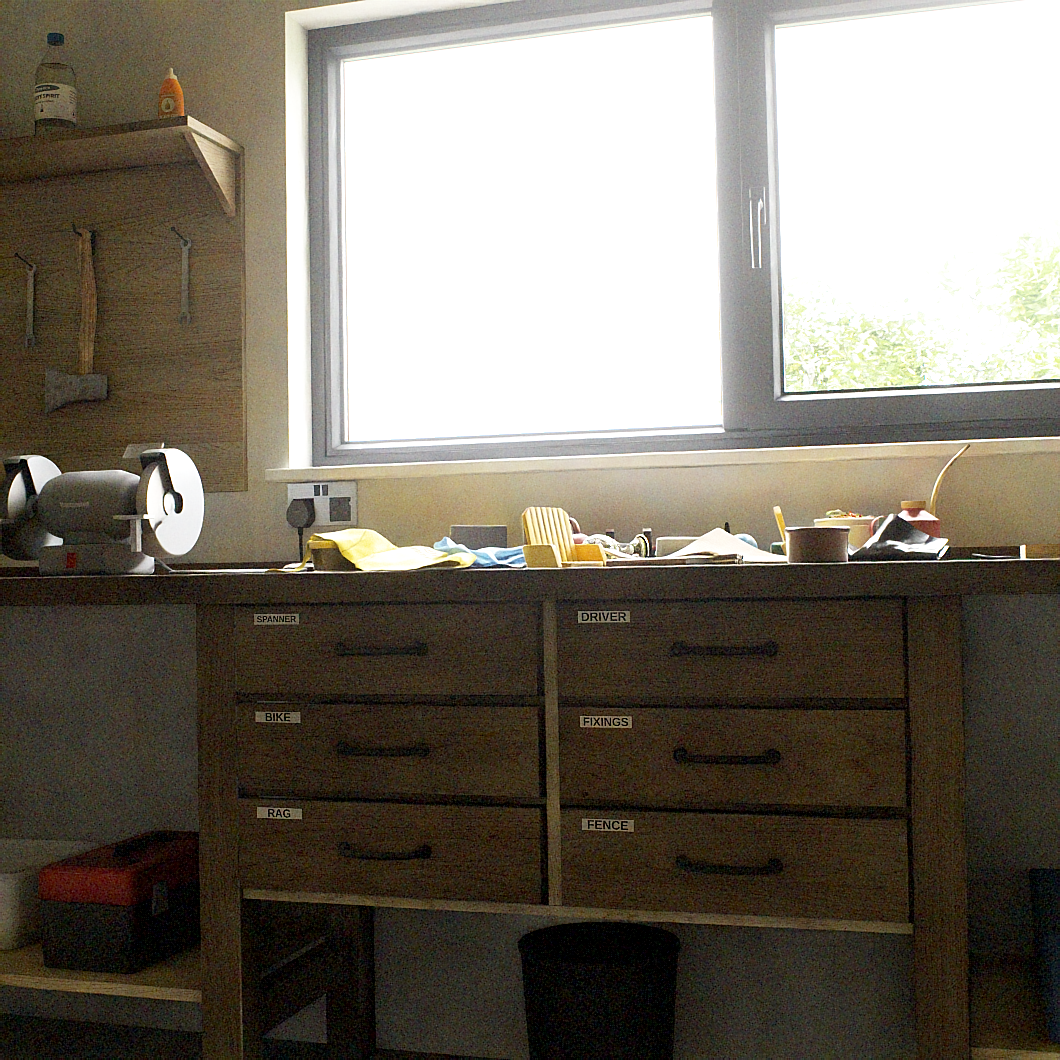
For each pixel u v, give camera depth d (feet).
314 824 7.095
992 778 7.894
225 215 9.281
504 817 6.813
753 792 6.478
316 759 7.100
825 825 6.382
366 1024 8.698
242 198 9.270
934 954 6.264
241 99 9.336
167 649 9.390
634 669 6.650
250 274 9.284
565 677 6.744
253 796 7.413
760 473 8.305
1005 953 7.850
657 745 6.610
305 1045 8.966
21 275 9.720
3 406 9.735
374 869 6.997
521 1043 8.632
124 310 9.480
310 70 9.560
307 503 9.052
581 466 8.512
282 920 8.834
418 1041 8.822
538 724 6.784
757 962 8.239
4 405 9.733
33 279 9.669
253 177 9.296
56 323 9.630
